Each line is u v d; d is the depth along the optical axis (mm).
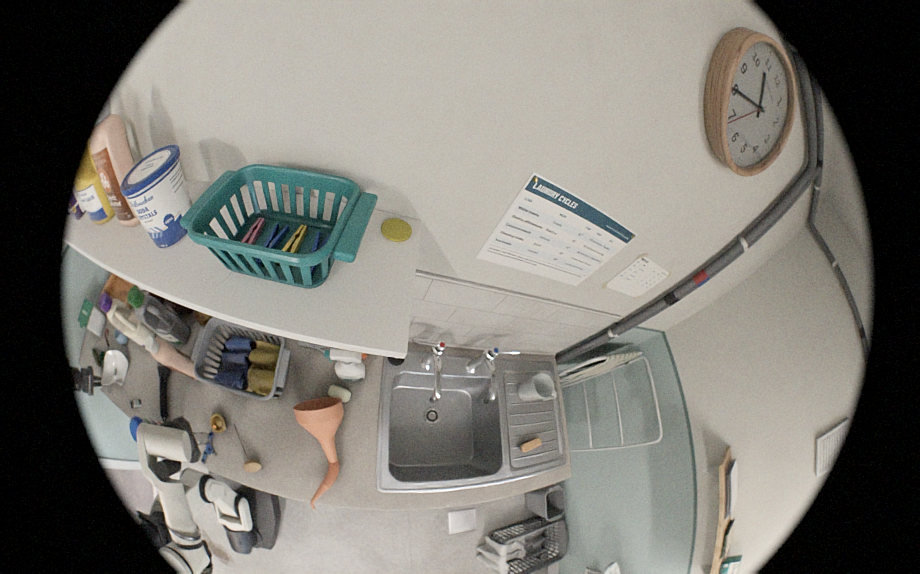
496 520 1152
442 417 922
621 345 1121
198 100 109
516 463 706
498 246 449
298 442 479
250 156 230
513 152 289
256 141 214
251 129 195
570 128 252
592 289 601
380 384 696
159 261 136
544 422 845
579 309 678
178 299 143
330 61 157
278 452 430
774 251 413
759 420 353
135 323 223
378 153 279
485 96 222
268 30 88
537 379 876
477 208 373
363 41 146
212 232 165
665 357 967
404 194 342
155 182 85
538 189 339
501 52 173
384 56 168
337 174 296
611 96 202
